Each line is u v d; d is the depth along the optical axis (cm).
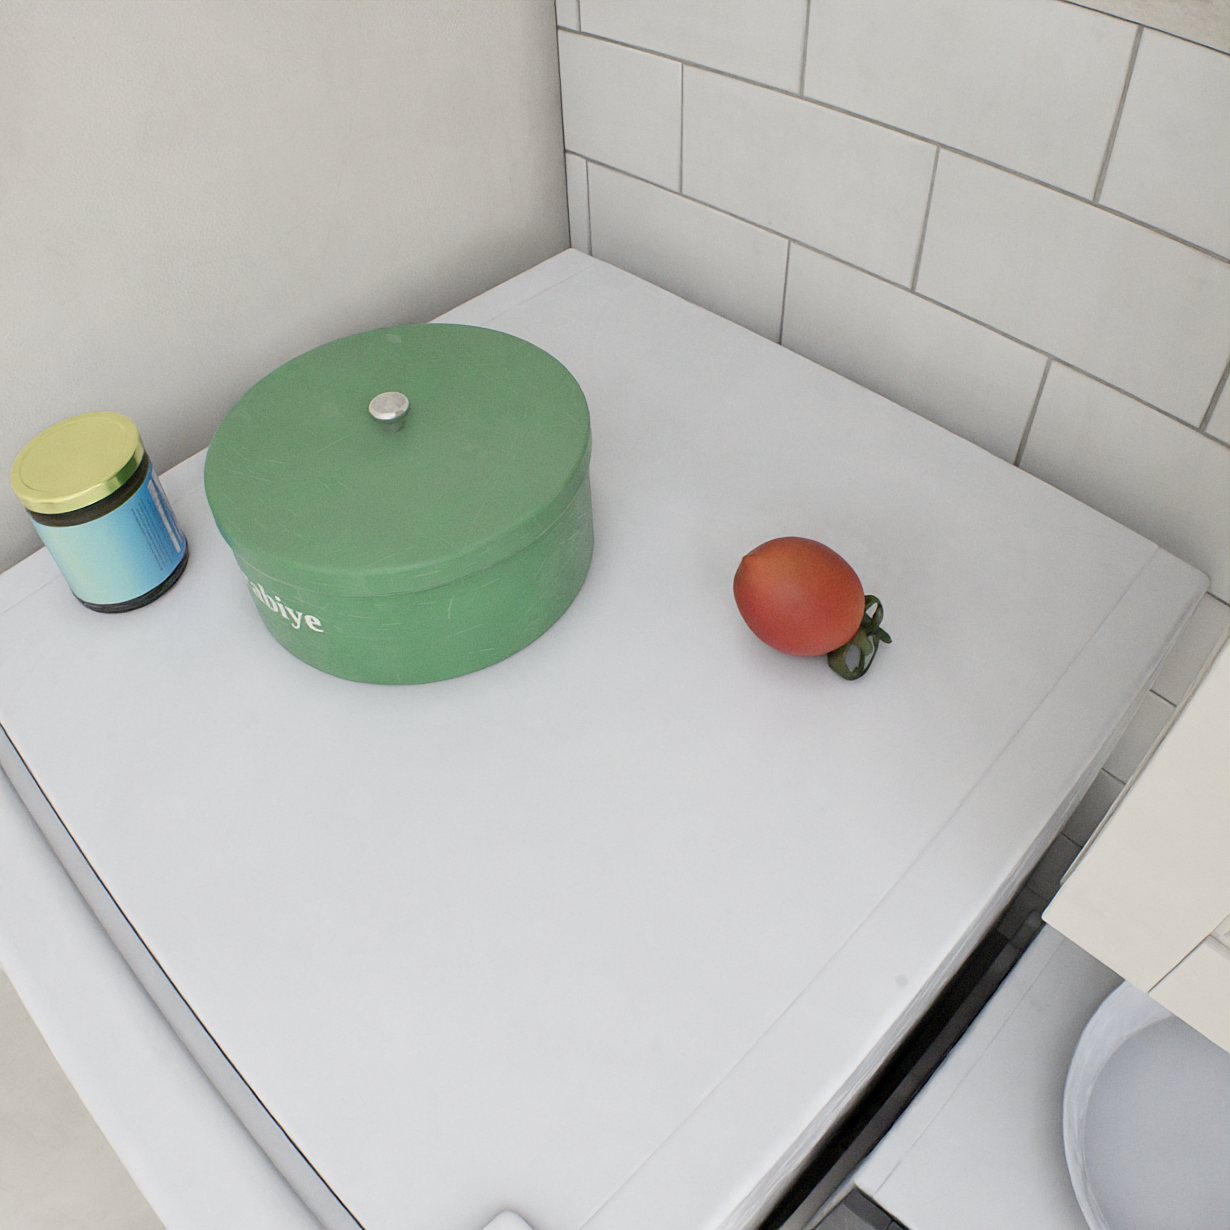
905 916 41.9
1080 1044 55.4
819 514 58.1
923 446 62.0
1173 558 55.2
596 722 49.0
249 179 60.3
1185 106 43.8
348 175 65.6
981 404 64.4
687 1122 36.6
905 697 49.4
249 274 64.2
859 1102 76.7
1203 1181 52.8
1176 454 55.6
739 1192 34.9
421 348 55.0
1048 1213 52.9
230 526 46.2
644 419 64.3
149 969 42.5
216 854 44.6
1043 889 88.6
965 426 66.4
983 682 49.9
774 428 63.4
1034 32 47.1
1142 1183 53.2
